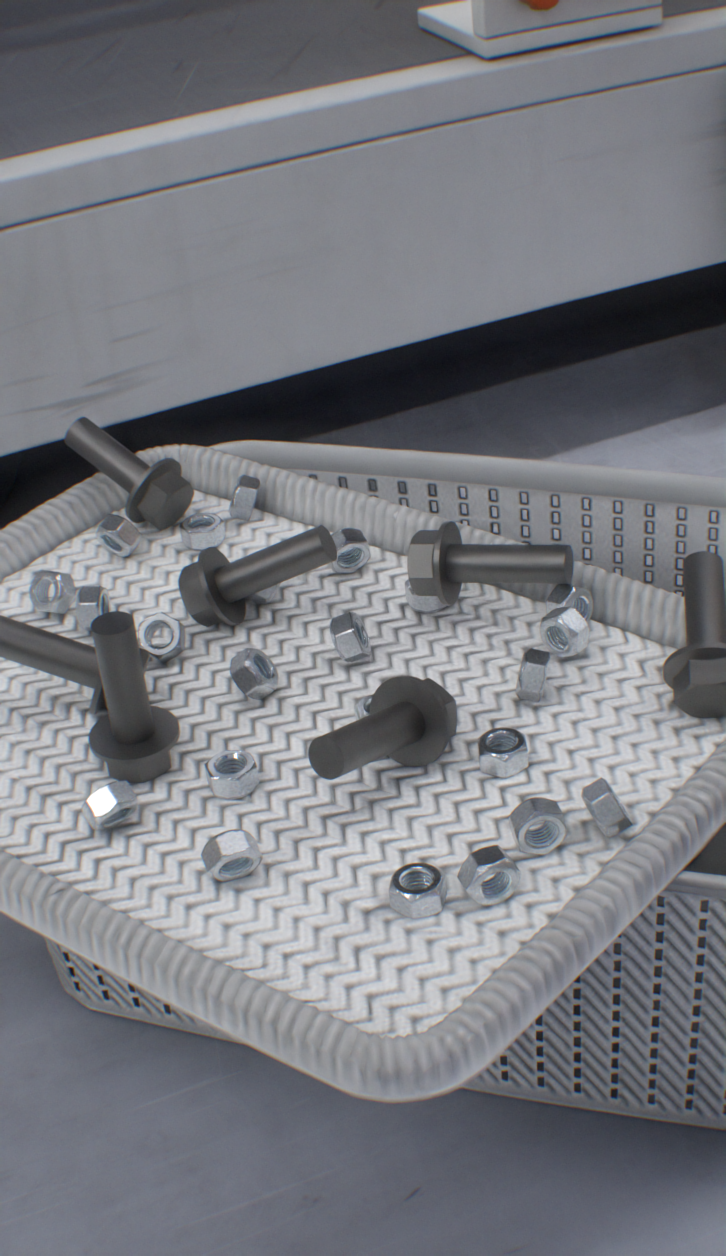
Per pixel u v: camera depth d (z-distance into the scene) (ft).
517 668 2.475
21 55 3.769
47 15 4.036
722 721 2.340
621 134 3.596
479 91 3.424
